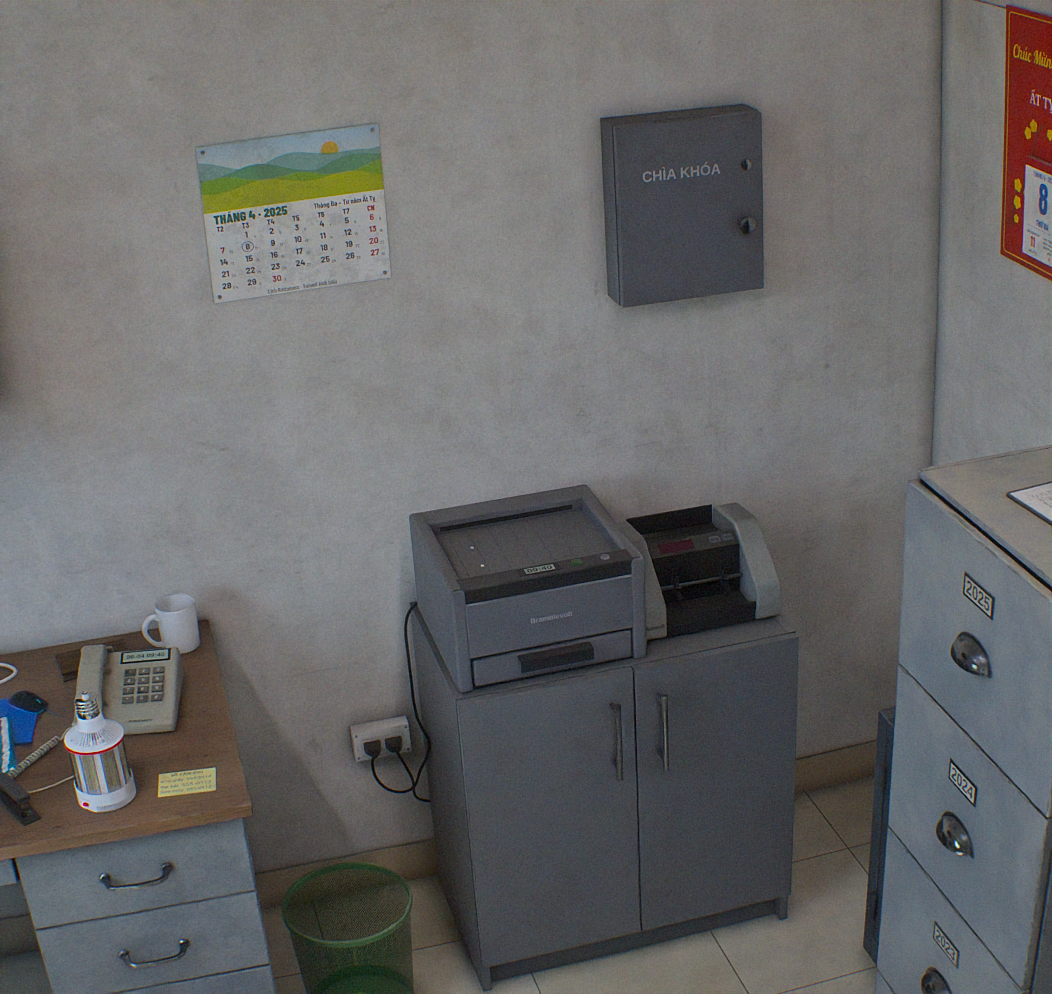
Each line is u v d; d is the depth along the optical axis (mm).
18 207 2882
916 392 3578
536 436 3358
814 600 3715
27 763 2830
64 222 2918
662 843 3286
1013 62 3010
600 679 3087
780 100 3222
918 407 3594
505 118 3081
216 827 2751
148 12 2814
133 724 2901
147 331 3044
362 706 3489
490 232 3162
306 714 3458
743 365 3430
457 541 3216
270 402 3169
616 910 3322
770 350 3434
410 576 3401
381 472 3292
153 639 3234
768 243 3337
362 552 3349
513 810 3149
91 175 2899
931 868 2524
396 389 3233
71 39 2793
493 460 3352
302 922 3569
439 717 3259
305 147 2991
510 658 3049
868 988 3269
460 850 3297
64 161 2875
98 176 2904
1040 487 2318
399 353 3205
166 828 2679
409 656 3399
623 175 3096
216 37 2867
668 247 3180
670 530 3380
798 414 3513
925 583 2403
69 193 2900
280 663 3394
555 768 3138
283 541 3290
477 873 3185
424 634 3265
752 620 3244
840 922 3470
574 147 3142
